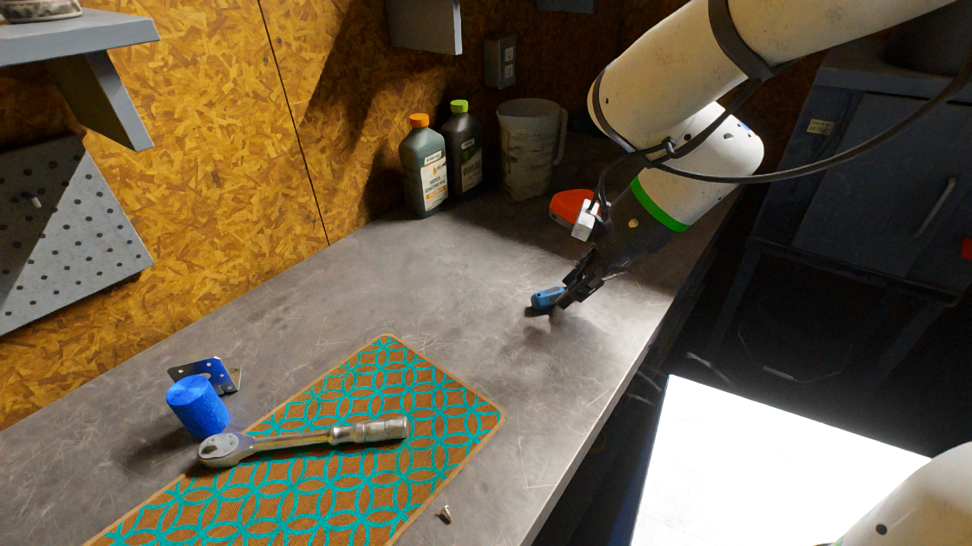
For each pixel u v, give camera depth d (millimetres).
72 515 512
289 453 560
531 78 1342
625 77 483
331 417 600
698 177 488
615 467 1479
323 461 550
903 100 1001
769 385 1631
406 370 661
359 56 844
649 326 727
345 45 812
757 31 333
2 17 450
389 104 943
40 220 544
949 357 1423
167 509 509
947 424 1239
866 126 1062
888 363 1314
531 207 1049
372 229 990
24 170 516
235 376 664
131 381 666
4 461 568
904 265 1158
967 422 1185
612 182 1139
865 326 1648
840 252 1231
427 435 575
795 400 1656
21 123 518
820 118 1122
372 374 657
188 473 543
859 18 280
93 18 424
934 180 1038
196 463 558
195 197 700
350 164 918
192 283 745
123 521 500
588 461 1288
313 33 757
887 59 1066
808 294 1648
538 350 692
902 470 497
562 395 624
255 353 704
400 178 1049
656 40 436
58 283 580
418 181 961
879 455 511
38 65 512
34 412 631
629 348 690
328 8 762
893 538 294
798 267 1763
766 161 1640
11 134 515
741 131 539
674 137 529
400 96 959
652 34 447
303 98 784
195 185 693
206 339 731
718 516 464
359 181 953
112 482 542
